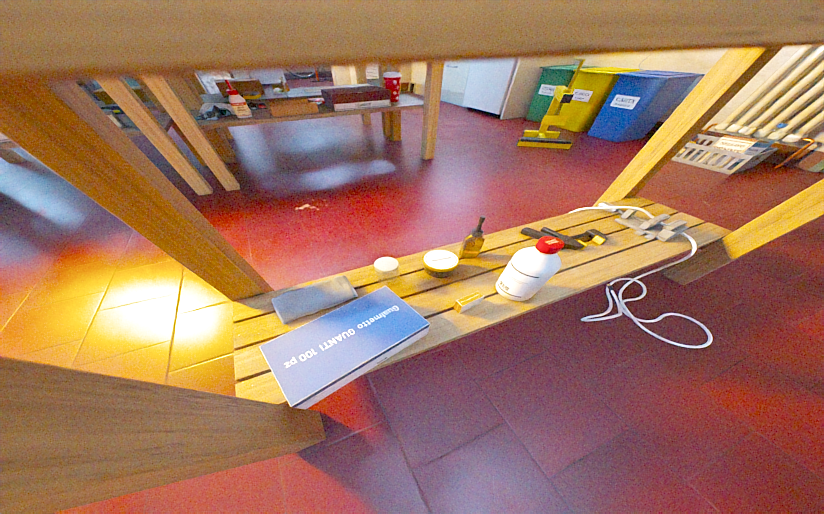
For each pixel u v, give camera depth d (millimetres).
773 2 60
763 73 1335
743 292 719
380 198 1166
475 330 440
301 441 354
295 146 1744
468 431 474
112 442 130
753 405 502
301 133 1982
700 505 396
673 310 676
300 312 458
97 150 242
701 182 1250
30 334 644
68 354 601
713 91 546
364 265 824
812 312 666
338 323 390
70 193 1242
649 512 391
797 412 492
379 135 1916
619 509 394
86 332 646
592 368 561
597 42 51
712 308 679
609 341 610
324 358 347
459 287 513
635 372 553
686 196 1145
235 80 1512
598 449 451
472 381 543
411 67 3311
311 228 988
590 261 579
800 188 1190
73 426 118
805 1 63
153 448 149
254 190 1243
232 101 1057
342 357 348
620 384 535
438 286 522
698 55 1496
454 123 2154
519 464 437
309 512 396
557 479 422
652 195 1156
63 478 107
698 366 562
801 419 483
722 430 471
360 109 1226
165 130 1009
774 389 524
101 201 277
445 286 516
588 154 1560
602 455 445
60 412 116
